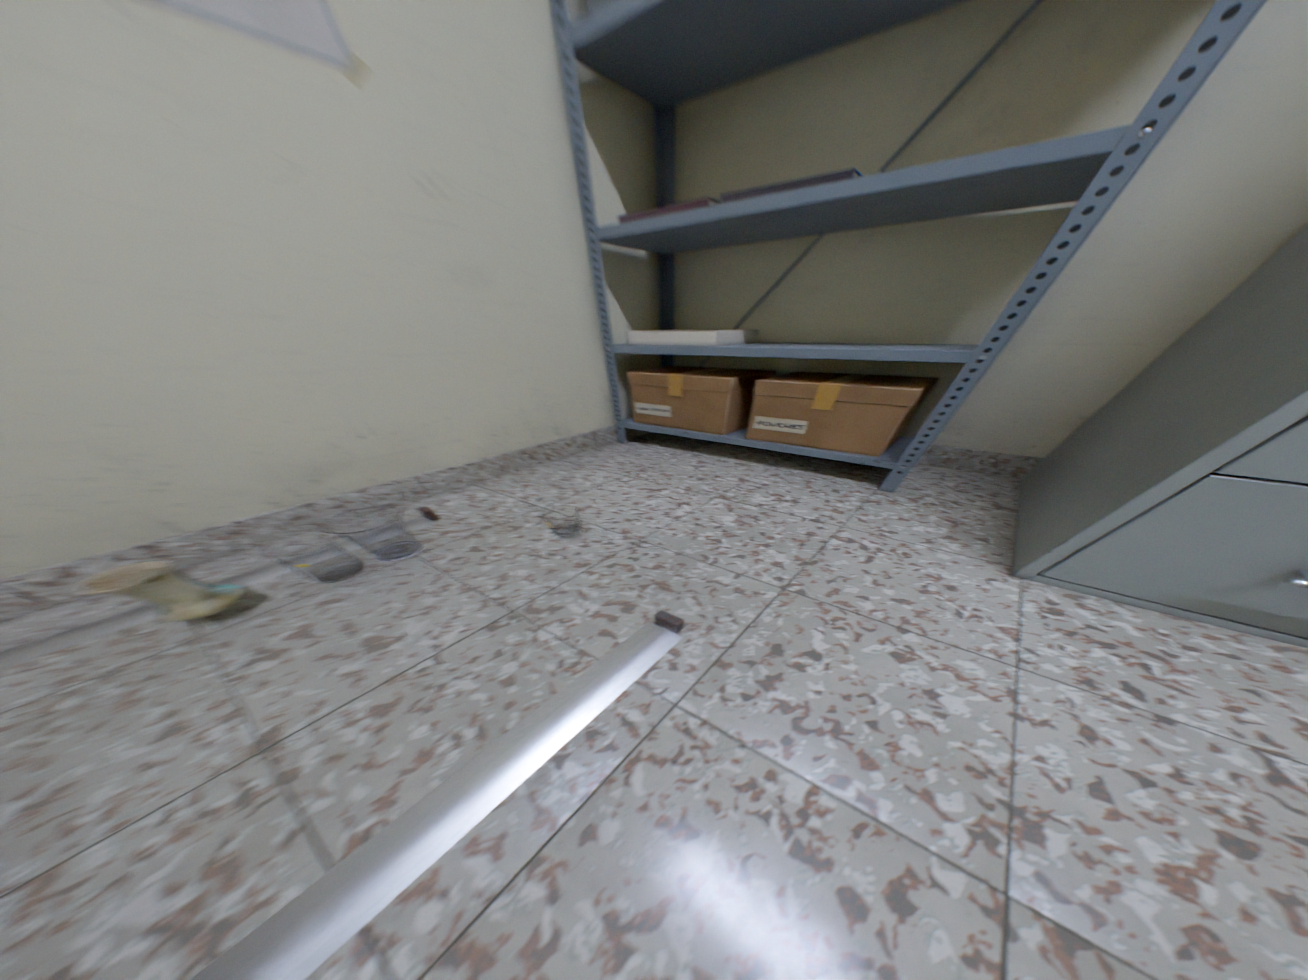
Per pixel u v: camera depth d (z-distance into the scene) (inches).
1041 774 13.96
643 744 15.17
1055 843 12.11
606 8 23.02
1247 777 13.77
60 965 10.07
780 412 38.00
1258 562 17.52
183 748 15.29
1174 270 25.67
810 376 38.44
